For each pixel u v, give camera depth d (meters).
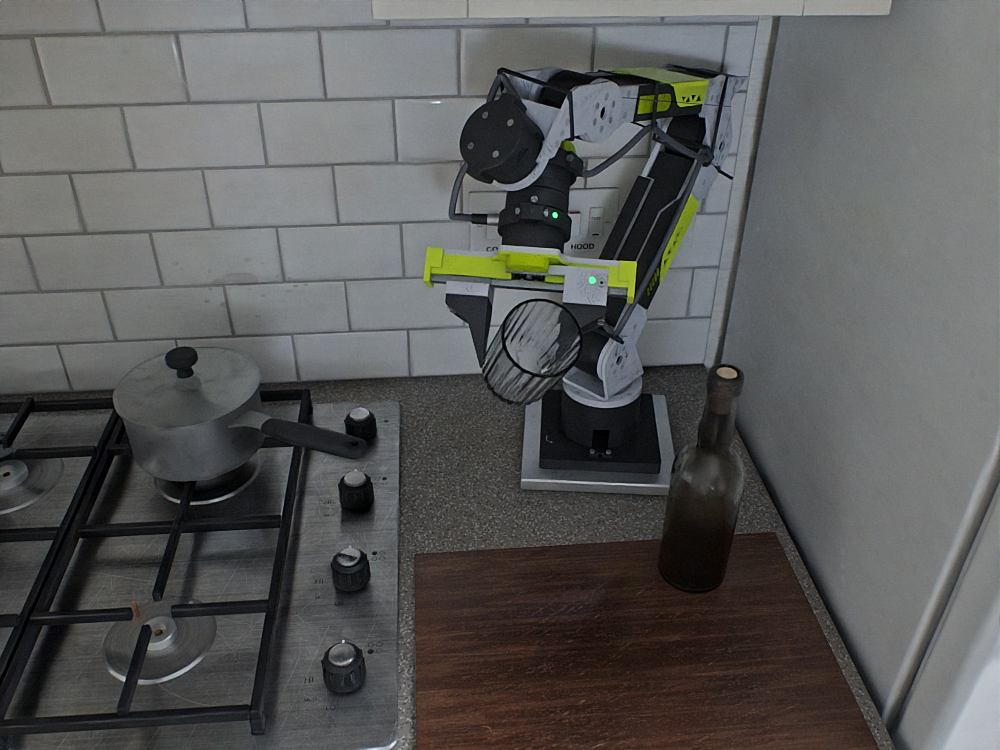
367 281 1.127
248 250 1.087
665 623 0.861
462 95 1.005
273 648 0.829
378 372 1.205
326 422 1.122
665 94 0.841
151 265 1.087
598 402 1.004
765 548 0.946
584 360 0.979
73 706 0.775
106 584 0.893
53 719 0.726
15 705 0.774
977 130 0.622
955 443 0.668
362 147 1.027
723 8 0.659
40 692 0.786
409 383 1.206
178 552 0.931
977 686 0.671
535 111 0.757
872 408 0.794
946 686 0.692
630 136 1.049
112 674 0.803
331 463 1.055
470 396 1.181
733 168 1.083
